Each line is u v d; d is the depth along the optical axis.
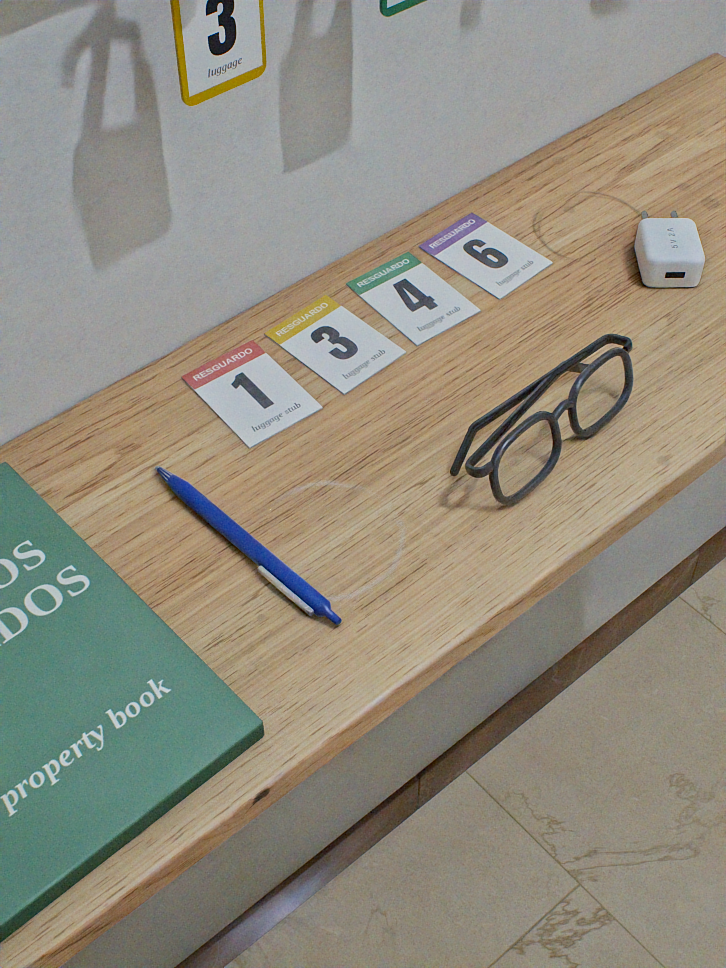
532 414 0.663
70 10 0.572
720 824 1.519
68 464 0.692
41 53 0.575
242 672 0.607
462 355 0.747
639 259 0.791
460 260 0.800
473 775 1.561
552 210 0.835
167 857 0.547
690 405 0.721
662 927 1.438
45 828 0.540
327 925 1.440
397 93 0.754
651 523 1.505
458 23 0.753
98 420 0.713
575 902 1.457
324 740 0.584
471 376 0.736
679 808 1.532
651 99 0.920
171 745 0.566
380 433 0.707
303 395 0.724
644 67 0.916
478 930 1.436
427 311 0.769
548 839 1.507
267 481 0.684
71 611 0.612
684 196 0.846
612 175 0.860
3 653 0.597
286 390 0.726
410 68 0.748
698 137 0.889
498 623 0.638
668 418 0.714
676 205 0.839
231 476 0.686
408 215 0.832
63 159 0.619
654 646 1.683
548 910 1.451
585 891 1.465
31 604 0.615
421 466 0.691
